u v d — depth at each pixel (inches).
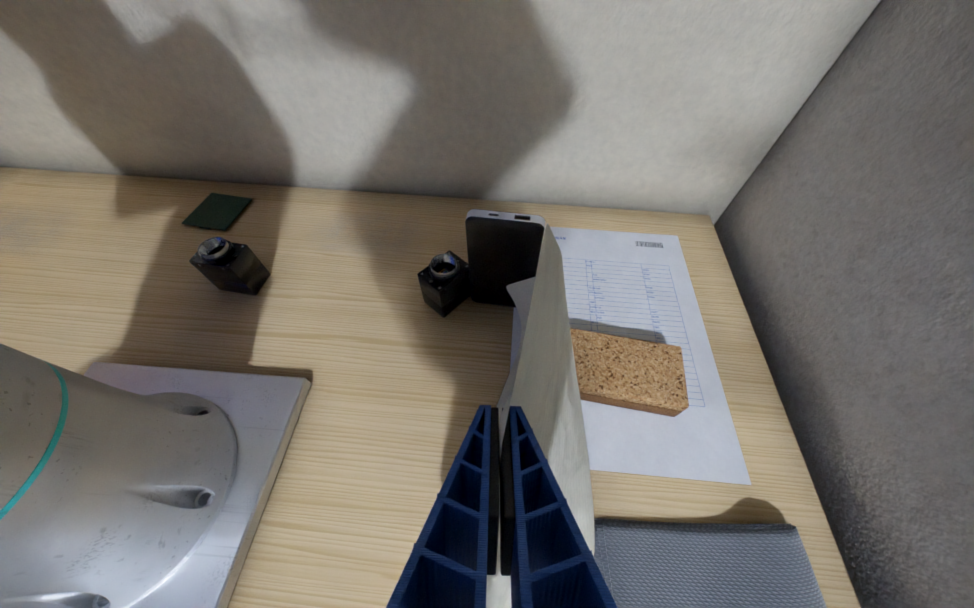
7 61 15.32
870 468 10.54
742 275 16.92
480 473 2.72
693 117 14.79
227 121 16.80
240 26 13.44
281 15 13.03
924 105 9.90
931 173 9.60
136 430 8.70
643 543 10.27
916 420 9.49
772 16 11.84
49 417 6.89
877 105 11.19
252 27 13.43
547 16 12.37
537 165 17.32
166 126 17.30
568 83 14.11
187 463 9.78
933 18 9.85
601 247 17.22
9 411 6.29
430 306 15.06
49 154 19.38
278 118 16.44
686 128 15.19
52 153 19.31
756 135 15.18
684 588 9.73
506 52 13.39
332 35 13.43
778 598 9.31
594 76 13.82
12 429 6.28
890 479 9.99
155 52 14.49
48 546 7.04
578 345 12.88
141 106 16.54
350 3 12.55
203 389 12.37
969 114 8.89
